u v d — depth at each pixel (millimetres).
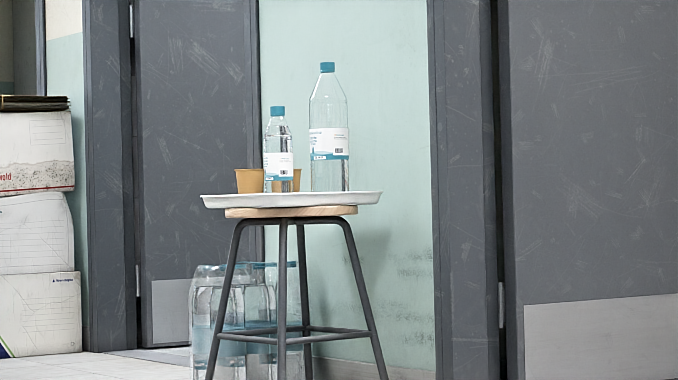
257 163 3912
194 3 4921
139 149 4824
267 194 3211
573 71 3417
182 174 4884
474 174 3292
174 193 4866
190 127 4904
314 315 3719
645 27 3547
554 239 3375
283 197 3210
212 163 4946
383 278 3474
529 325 3328
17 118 4710
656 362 3543
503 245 3541
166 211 4849
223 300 3414
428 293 3333
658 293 3553
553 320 3367
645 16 3548
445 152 3256
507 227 3330
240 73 5012
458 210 3265
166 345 4839
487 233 3326
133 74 5002
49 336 4732
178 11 4888
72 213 4911
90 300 4781
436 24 3275
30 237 4717
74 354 4729
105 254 4762
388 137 3448
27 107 4729
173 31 4876
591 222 3439
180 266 4873
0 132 4679
